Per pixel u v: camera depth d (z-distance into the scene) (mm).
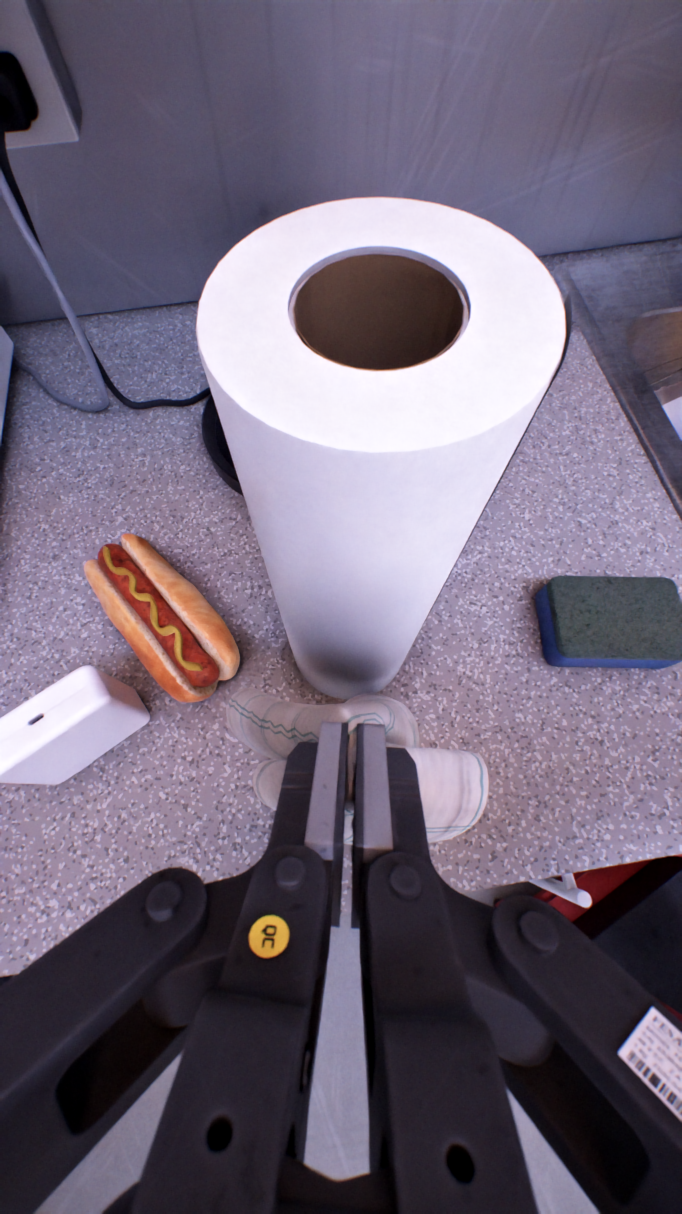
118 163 408
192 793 331
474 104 409
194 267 494
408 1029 51
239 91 379
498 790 327
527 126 429
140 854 318
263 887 71
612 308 505
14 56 314
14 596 394
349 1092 956
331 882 79
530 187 475
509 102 412
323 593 169
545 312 109
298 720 148
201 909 68
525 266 115
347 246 120
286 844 78
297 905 69
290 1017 52
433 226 122
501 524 409
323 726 109
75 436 458
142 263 483
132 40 346
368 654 237
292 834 86
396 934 65
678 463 426
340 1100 952
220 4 337
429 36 368
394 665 290
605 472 427
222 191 437
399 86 391
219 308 112
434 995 58
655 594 346
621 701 349
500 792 327
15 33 306
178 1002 68
